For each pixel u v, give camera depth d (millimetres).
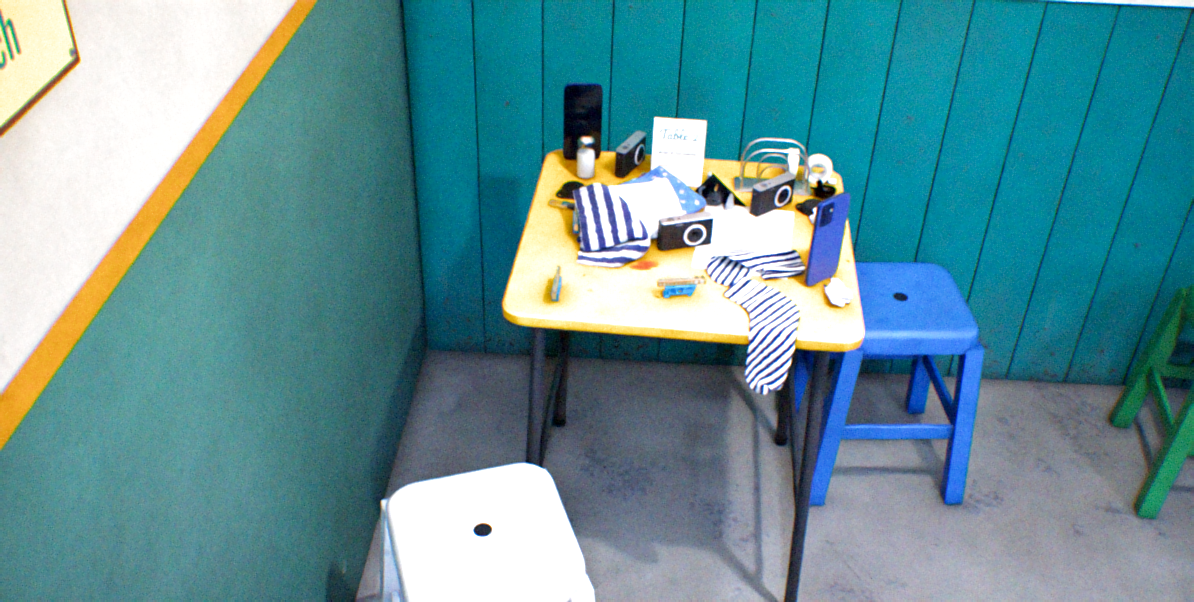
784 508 2526
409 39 2456
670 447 2678
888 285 2458
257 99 1531
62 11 979
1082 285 2751
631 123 2550
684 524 2476
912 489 2589
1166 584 2381
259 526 1635
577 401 2804
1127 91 2457
